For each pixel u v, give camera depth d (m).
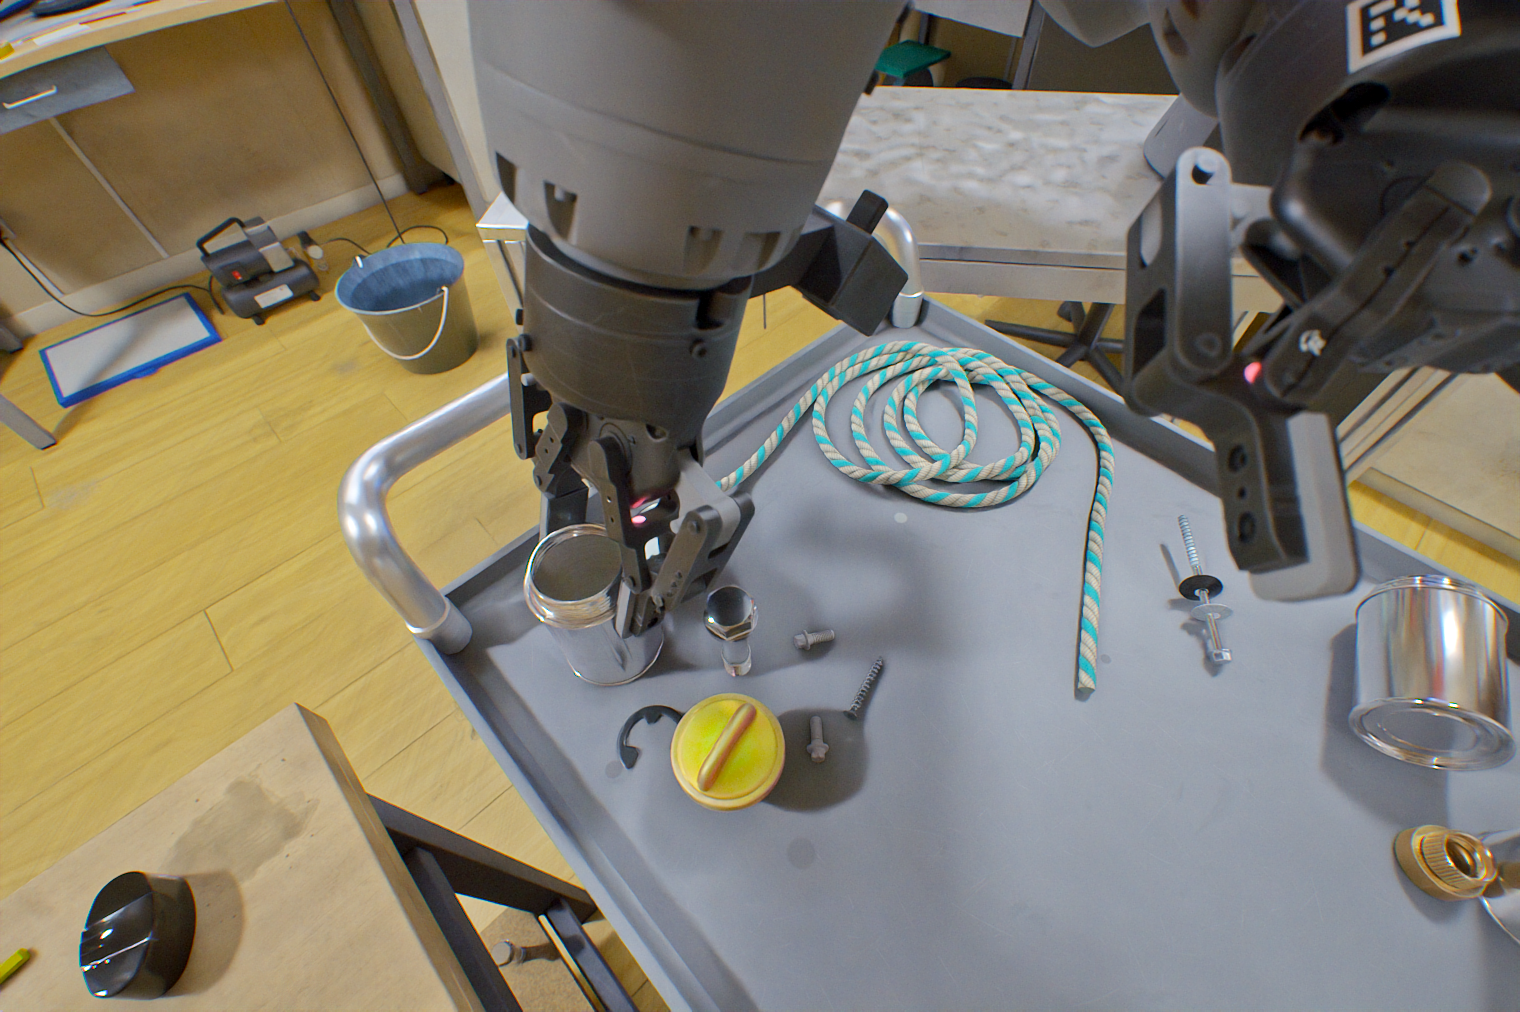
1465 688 0.278
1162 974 0.262
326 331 1.858
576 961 0.764
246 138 1.965
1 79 1.192
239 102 1.908
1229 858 0.287
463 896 0.982
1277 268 0.156
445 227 2.203
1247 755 0.315
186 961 0.318
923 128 0.730
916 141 0.710
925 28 2.136
